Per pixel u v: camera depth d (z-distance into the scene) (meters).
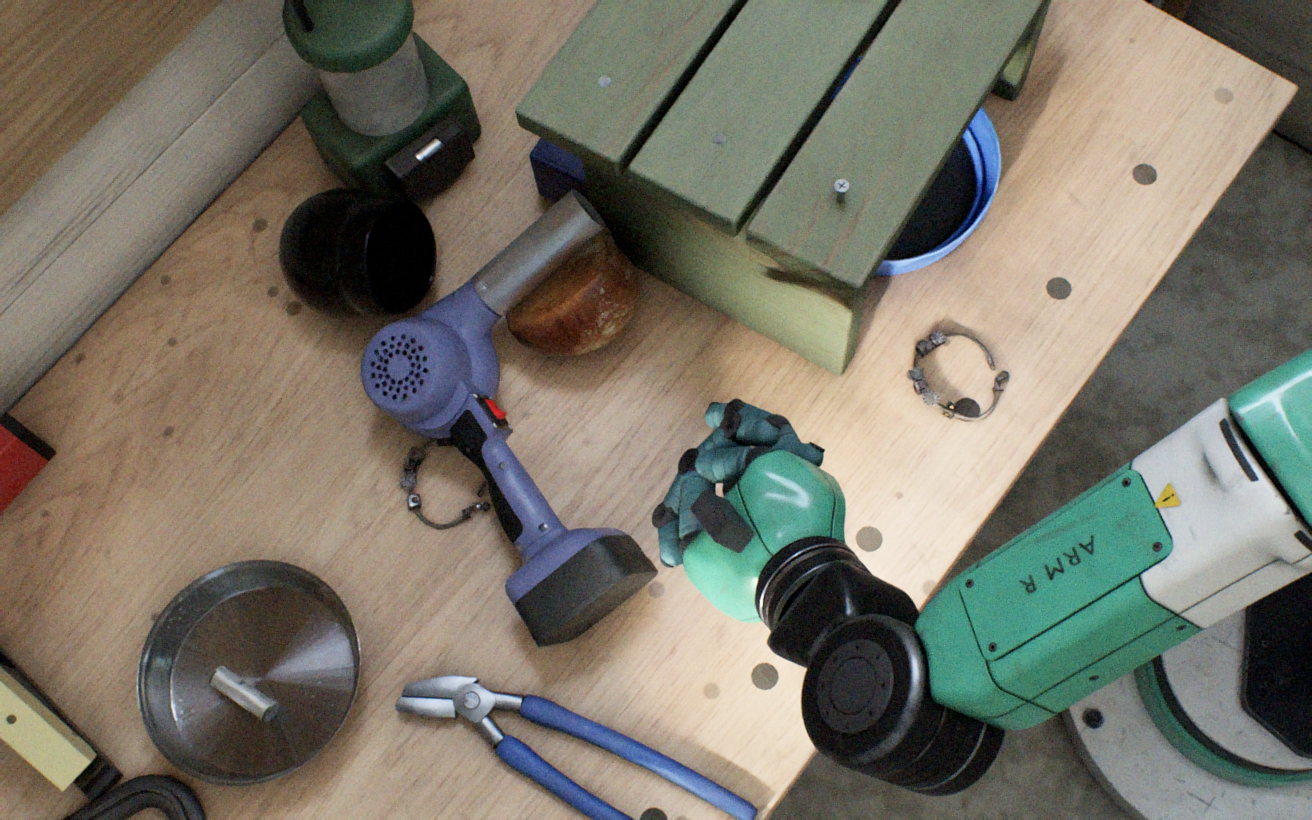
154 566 1.005
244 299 1.078
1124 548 0.575
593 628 0.969
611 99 0.863
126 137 0.993
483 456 0.956
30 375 1.059
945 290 1.044
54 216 0.980
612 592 0.909
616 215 1.003
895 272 1.045
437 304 0.994
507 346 1.050
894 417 1.011
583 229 0.960
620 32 0.881
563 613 0.903
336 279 0.987
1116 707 1.760
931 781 0.650
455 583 0.986
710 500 0.742
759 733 0.936
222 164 1.100
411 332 0.951
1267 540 0.544
